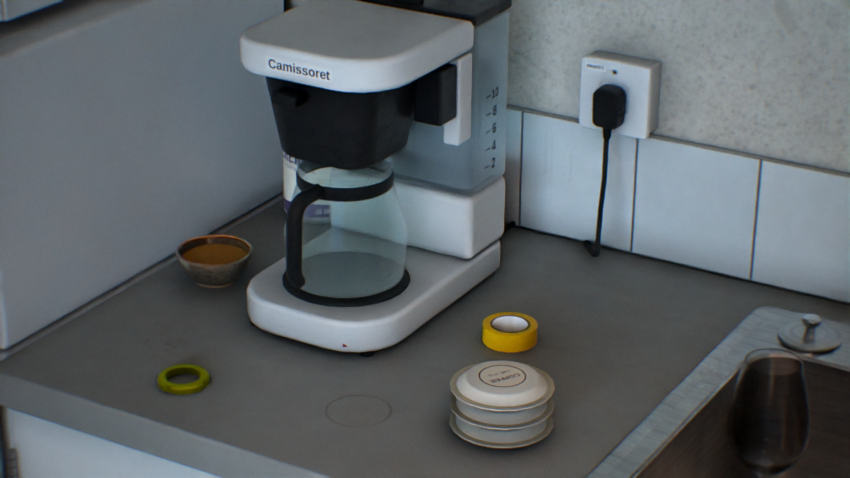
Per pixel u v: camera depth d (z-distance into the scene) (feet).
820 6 6.713
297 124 6.485
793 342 6.696
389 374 6.513
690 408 6.295
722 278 7.241
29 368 6.538
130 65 6.975
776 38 6.839
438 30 6.512
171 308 6.971
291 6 7.895
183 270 7.272
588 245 7.412
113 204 7.065
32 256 6.729
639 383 6.467
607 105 7.064
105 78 6.866
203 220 7.591
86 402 6.334
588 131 7.341
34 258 6.741
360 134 6.402
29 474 6.759
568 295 7.094
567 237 7.578
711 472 6.490
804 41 6.789
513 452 6.040
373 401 6.338
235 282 7.177
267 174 7.922
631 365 6.587
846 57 6.730
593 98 7.088
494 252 7.177
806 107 6.874
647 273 7.277
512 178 7.598
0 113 6.425
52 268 6.839
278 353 6.650
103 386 6.423
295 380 6.469
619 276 7.251
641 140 7.236
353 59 6.231
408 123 6.626
